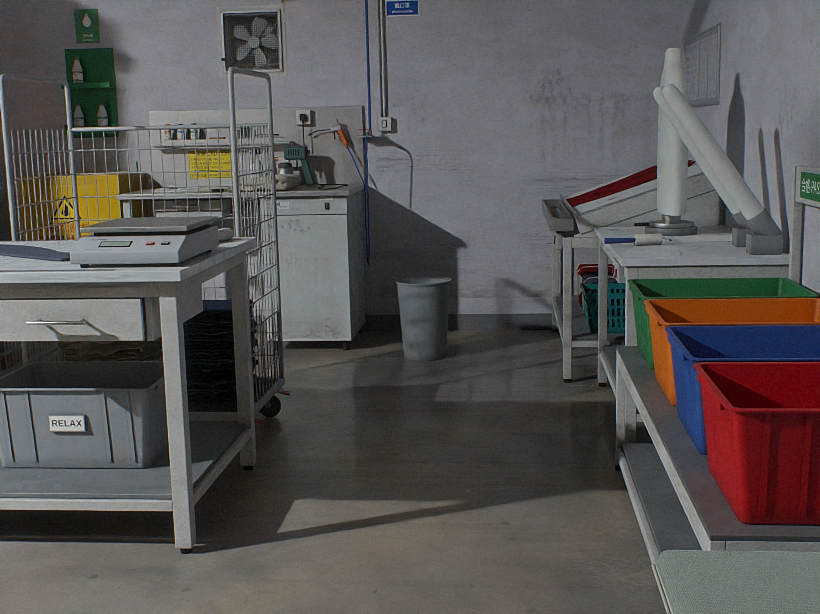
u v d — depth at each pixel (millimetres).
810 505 2024
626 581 2860
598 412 4537
